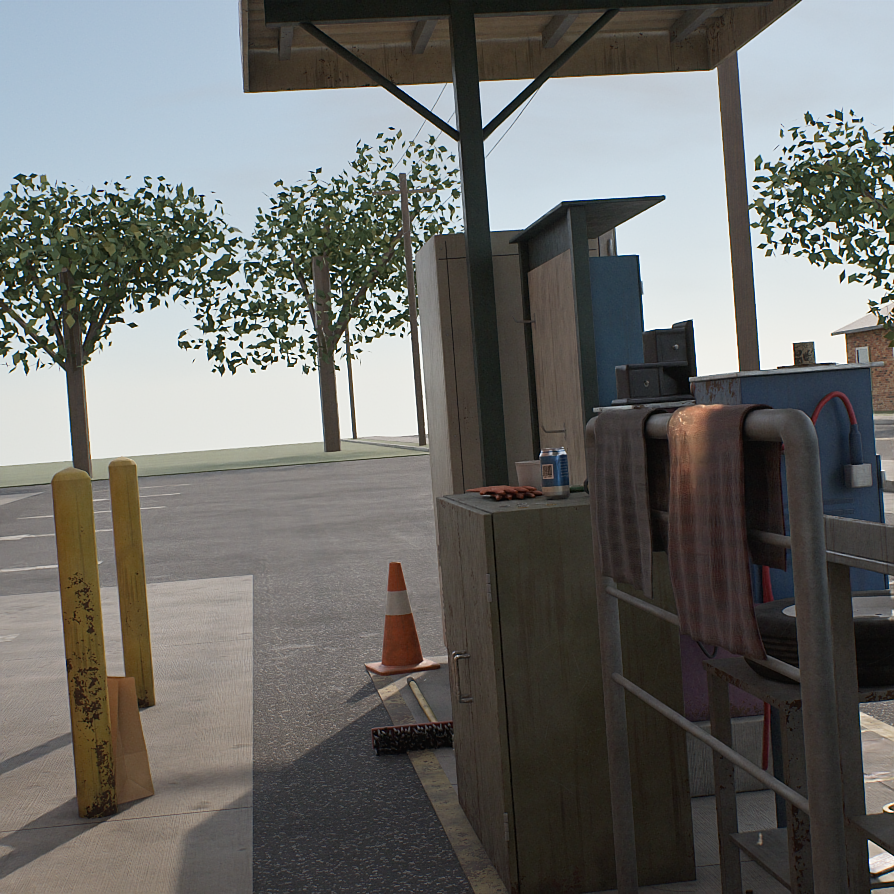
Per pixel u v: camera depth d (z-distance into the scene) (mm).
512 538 3426
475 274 6016
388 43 7088
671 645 3472
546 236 5549
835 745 1909
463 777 4166
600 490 2932
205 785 4817
